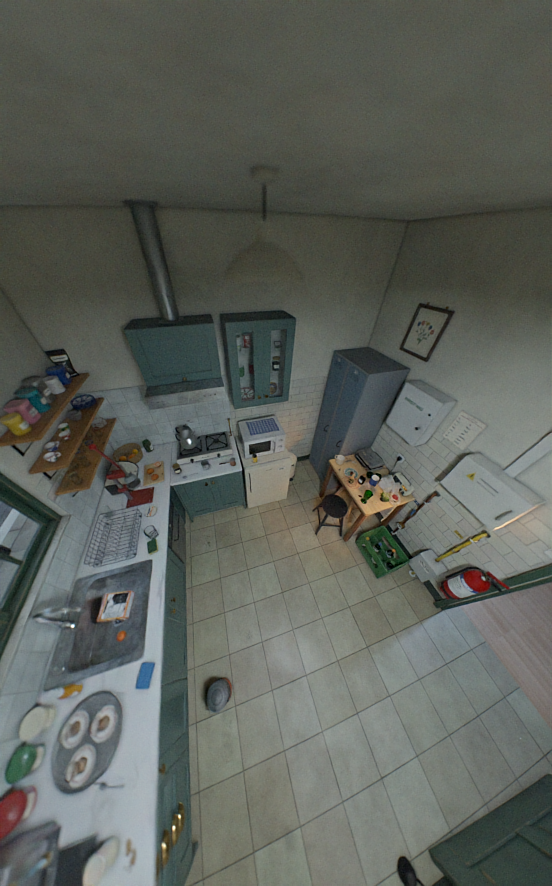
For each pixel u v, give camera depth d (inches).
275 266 29.19
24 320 54.09
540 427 44.59
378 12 8.18
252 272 29.18
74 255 49.06
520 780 49.37
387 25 8.69
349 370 78.45
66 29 8.80
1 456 42.59
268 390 76.29
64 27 8.71
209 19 8.62
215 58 10.60
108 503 71.42
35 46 9.50
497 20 8.09
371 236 63.21
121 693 40.00
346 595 80.80
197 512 98.33
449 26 8.53
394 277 71.64
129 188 33.45
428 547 78.38
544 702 59.09
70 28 8.77
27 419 45.63
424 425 65.44
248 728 57.14
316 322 76.64
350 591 81.77
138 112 14.92
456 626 73.27
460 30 8.66
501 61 9.99
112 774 33.09
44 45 9.48
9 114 14.38
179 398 62.40
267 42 9.70
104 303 56.60
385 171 25.81
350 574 86.19
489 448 54.53
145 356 58.09
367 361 77.12
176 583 68.98
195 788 49.85
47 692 39.74
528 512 48.90
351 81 12.00
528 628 72.15
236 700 61.06
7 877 20.64
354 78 11.77
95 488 71.21
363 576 85.61
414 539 84.25
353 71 11.28
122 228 48.41
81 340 60.61
